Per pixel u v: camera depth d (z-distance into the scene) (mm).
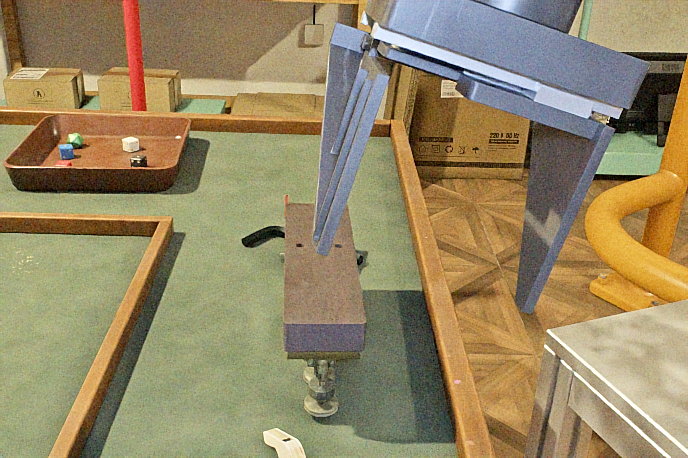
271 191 945
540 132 345
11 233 816
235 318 684
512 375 1889
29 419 555
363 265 783
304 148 1088
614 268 1681
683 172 2047
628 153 2998
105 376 579
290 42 3237
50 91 2796
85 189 917
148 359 625
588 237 1790
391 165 1042
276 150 1077
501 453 1639
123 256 780
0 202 885
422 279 745
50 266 756
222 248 804
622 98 285
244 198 923
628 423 598
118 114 1125
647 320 697
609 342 662
